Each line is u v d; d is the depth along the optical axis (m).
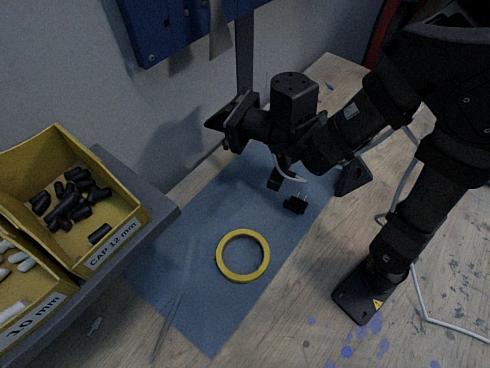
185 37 0.404
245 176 0.610
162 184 0.601
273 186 0.520
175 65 0.451
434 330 0.434
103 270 0.295
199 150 0.647
